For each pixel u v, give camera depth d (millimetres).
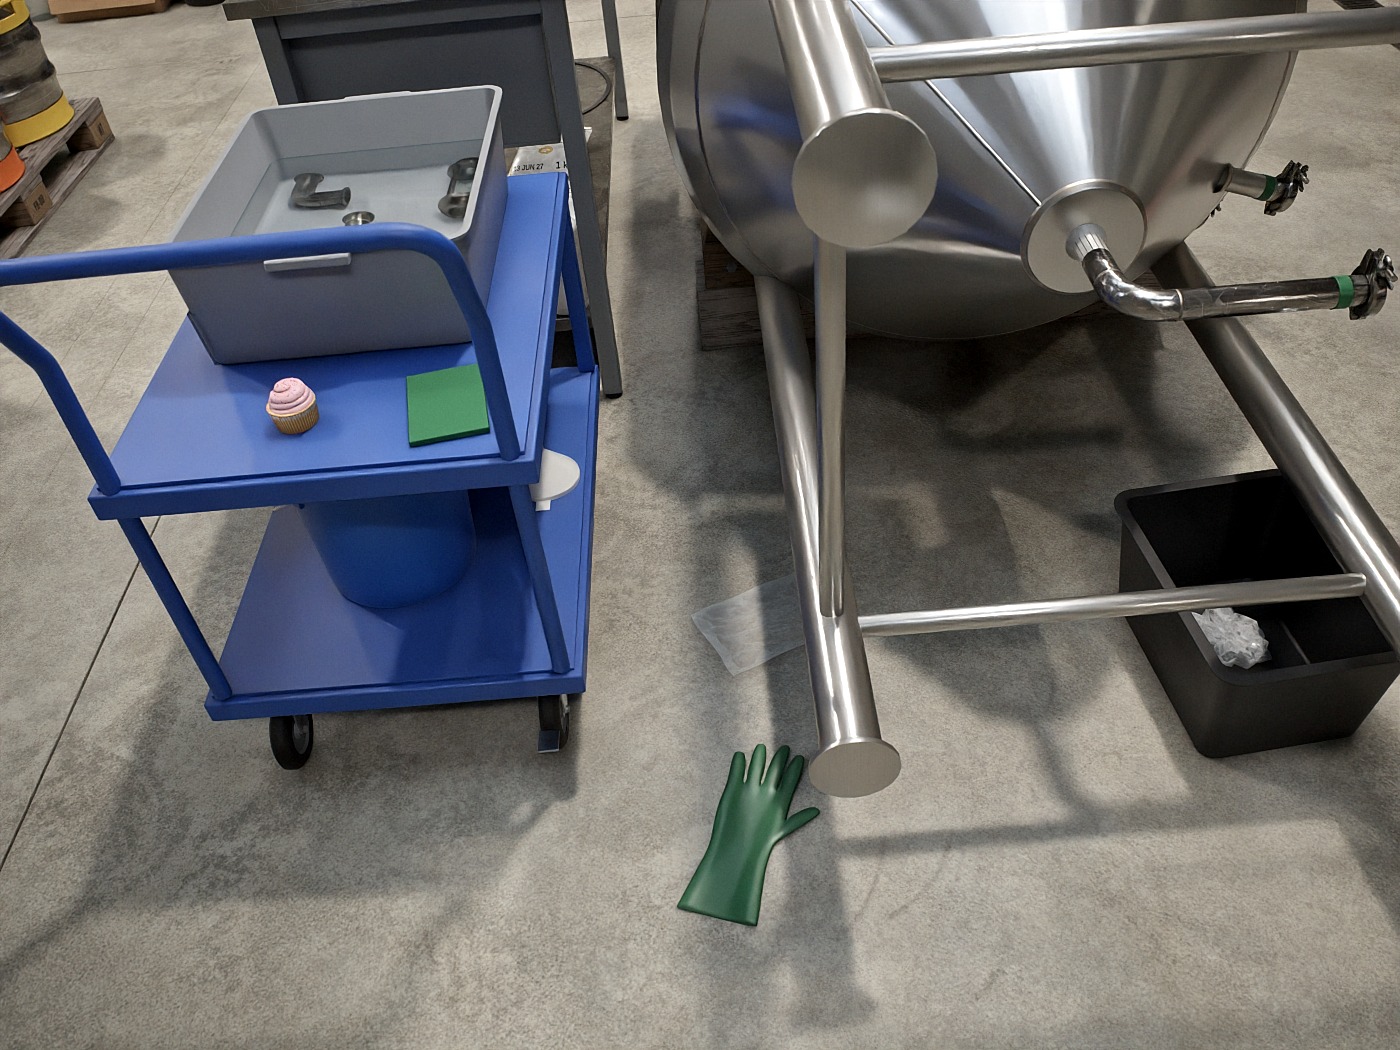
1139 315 1384
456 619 1780
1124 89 1488
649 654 1993
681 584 2113
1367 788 1692
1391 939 1519
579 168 2196
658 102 3754
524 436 1443
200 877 1728
